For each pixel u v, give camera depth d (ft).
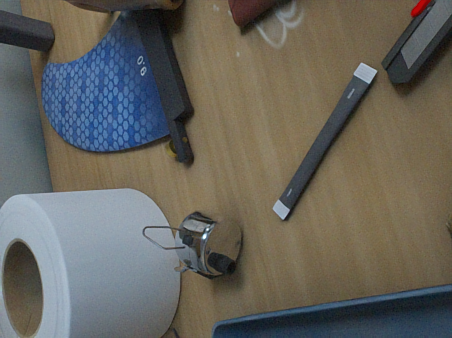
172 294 1.201
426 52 0.721
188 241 0.965
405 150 0.783
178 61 1.200
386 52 0.801
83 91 1.507
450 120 0.731
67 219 1.053
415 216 0.775
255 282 1.035
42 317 1.051
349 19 0.849
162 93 1.195
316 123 0.906
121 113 1.344
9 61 1.817
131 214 1.187
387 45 0.800
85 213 1.102
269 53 0.984
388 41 0.798
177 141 1.160
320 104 0.898
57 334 1.002
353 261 0.860
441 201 0.745
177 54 1.202
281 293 0.984
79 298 0.986
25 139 1.767
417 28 0.733
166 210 1.259
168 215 1.254
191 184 1.181
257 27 1.005
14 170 1.698
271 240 0.998
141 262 1.125
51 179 1.758
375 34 0.814
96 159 1.516
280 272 0.984
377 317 0.820
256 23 1.007
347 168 0.862
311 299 0.930
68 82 1.585
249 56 1.025
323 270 0.907
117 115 1.360
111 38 1.373
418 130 0.767
